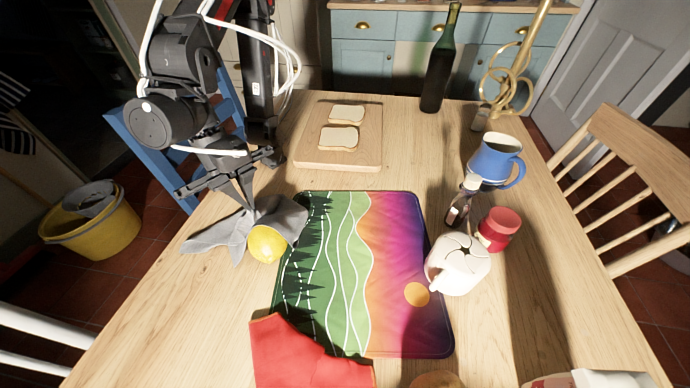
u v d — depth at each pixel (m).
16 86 1.157
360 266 0.473
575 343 0.383
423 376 0.318
